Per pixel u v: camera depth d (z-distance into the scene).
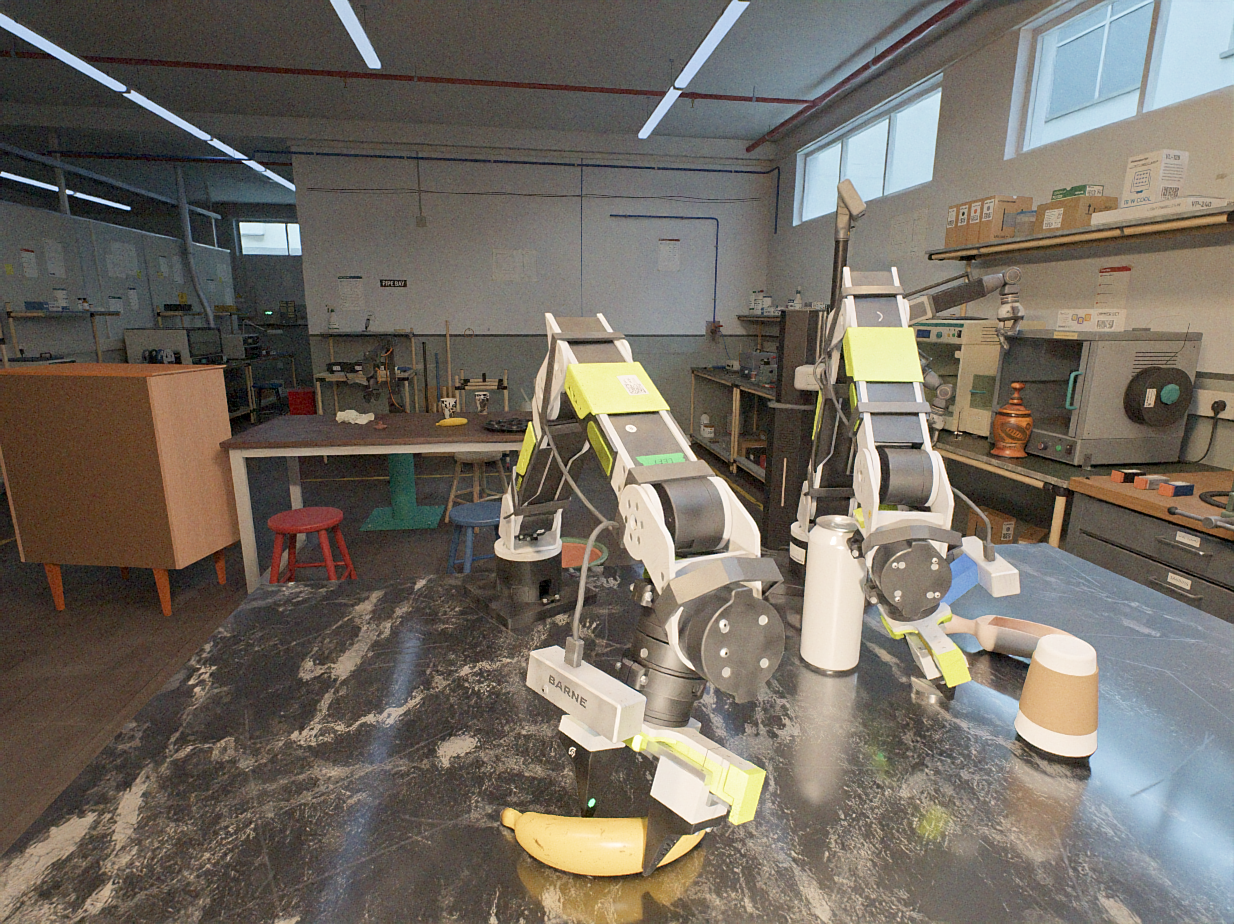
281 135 5.475
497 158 5.845
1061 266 2.999
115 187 6.357
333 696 0.693
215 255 8.293
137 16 3.615
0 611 2.870
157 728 0.638
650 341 6.435
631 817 0.529
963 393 2.880
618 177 6.046
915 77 3.976
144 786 0.560
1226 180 2.299
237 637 0.817
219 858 0.487
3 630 2.700
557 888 0.463
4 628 2.717
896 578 0.584
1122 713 0.672
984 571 0.636
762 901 0.454
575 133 5.839
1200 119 2.379
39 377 2.613
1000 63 3.331
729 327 6.532
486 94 4.869
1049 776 0.579
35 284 5.142
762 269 6.455
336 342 5.971
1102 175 2.778
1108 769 0.588
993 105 3.387
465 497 4.687
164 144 6.386
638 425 0.531
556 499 0.821
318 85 4.697
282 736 0.627
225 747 0.611
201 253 7.919
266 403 8.195
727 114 5.319
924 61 3.933
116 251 6.211
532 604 0.880
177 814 0.529
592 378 0.567
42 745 1.987
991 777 0.577
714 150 6.063
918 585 0.584
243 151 6.646
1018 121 3.294
